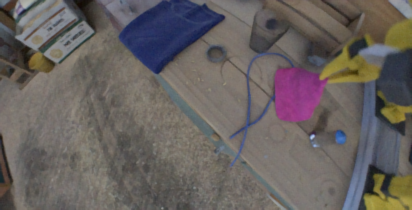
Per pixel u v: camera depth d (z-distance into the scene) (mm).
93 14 1682
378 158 220
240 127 286
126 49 1443
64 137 1126
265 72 327
